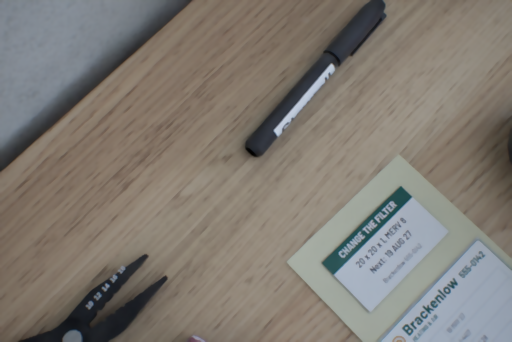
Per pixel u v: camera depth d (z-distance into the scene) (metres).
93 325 0.339
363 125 0.381
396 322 0.341
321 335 0.339
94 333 0.330
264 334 0.339
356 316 0.342
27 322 0.339
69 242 0.354
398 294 0.347
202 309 0.343
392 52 0.398
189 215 0.360
